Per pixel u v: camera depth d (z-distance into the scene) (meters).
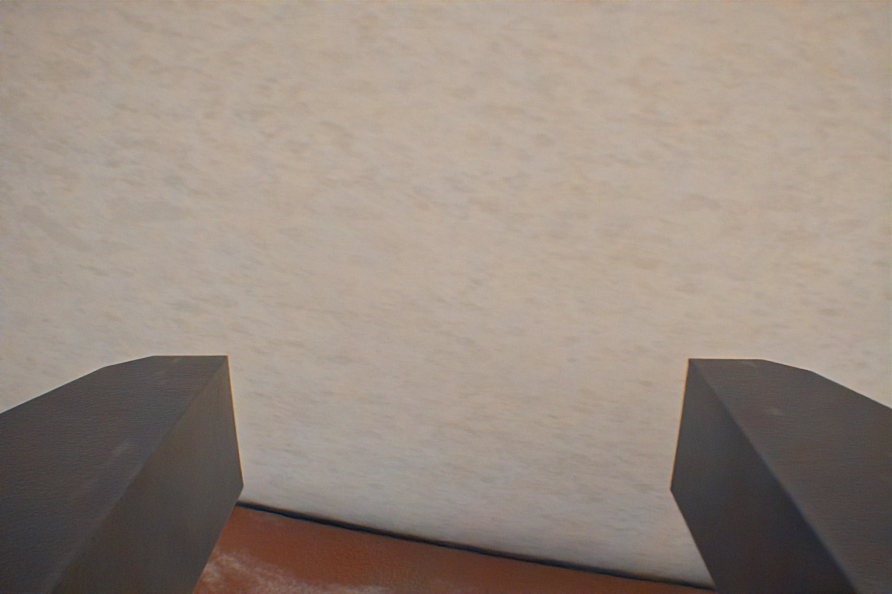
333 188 0.300
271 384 0.400
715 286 0.302
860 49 0.223
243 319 0.366
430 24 0.244
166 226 0.330
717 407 0.101
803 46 0.226
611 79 0.247
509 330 0.340
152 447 0.086
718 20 0.226
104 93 0.284
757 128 0.250
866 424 0.093
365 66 0.259
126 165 0.309
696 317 0.316
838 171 0.255
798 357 0.322
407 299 0.337
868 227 0.269
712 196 0.272
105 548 0.072
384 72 0.259
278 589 0.453
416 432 0.409
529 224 0.296
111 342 0.400
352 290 0.339
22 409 0.095
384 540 0.486
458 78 0.256
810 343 0.315
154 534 0.084
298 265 0.334
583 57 0.243
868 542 0.068
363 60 0.257
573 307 0.324
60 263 0.361
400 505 0.469
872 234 0.271
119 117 0.292
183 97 0.280
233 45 0.261
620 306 0.319
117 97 0.285
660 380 0.347
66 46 0.271
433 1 0.238
